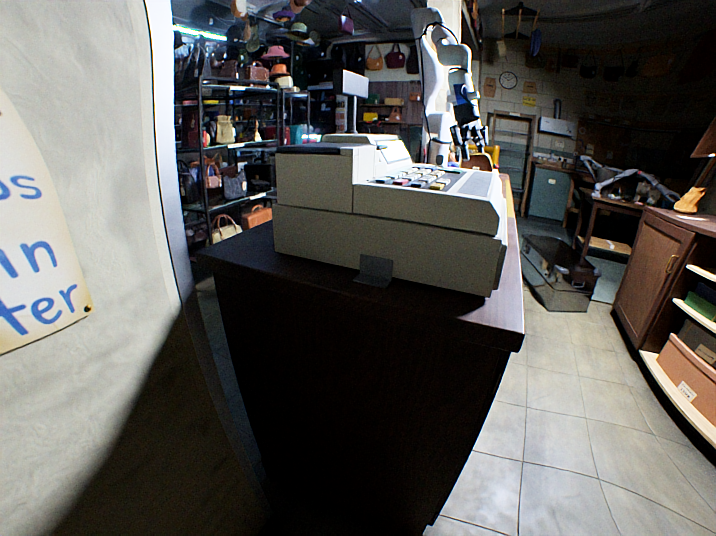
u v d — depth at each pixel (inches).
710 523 33.57
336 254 22.41
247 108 180.71
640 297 63.44
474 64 156.04
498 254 17.63
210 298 87.37
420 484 25.75
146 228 14.35
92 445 12.14
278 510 35.07
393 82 201.05
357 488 30.63
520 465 41.18
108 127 10.95
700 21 119.40
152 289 15.32
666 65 127.24
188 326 18.14
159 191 14.66
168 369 16.92
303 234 23.00
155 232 14.95
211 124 93.05
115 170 11.88
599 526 31.84
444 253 19.05
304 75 199.26
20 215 8.71
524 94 168.97
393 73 198.44
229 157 109.57
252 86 83.99
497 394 56.57
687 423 44.16
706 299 46.19
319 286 20.58
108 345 12.83
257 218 100.54
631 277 70.46
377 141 26.36
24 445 10.06
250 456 43.17
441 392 20.54
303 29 104.79
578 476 37.68
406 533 31.52
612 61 138.37
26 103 8.52
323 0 119.21
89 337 11.78
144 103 12.29
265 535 29.61
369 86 208.88
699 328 46.50
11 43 8.23
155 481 15.85
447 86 83.32
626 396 51.32
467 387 19.51
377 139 26.72
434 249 19.23
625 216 148.47
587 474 37.78
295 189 22.17
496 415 51.69
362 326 21.25
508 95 173.67
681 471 38.16
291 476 36.46
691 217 55.74
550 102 163.56
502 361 18.93
